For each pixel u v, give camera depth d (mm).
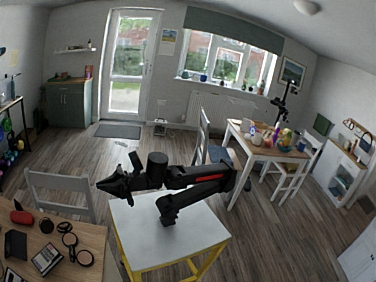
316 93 3030
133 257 552
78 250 504
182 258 609
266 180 2430
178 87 2978
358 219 1754
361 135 1887
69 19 1958
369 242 808
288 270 1186
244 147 1658
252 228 1653
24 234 429
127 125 3126
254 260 1312
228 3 1873
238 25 2416
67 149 2182
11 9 665
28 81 1947
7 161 1352
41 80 2375
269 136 1806
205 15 2293
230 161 1759
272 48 2663
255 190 2201
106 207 1571
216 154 1851
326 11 844
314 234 1576
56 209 724
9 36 990
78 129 2704
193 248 638
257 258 1331
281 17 1698
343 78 2194
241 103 2958
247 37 2543
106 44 2520
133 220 703
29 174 617
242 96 3191
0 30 707
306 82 3137
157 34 2585
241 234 1575
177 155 2594
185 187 622
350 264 947
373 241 754
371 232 834
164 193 881
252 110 3209
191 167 648
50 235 503
